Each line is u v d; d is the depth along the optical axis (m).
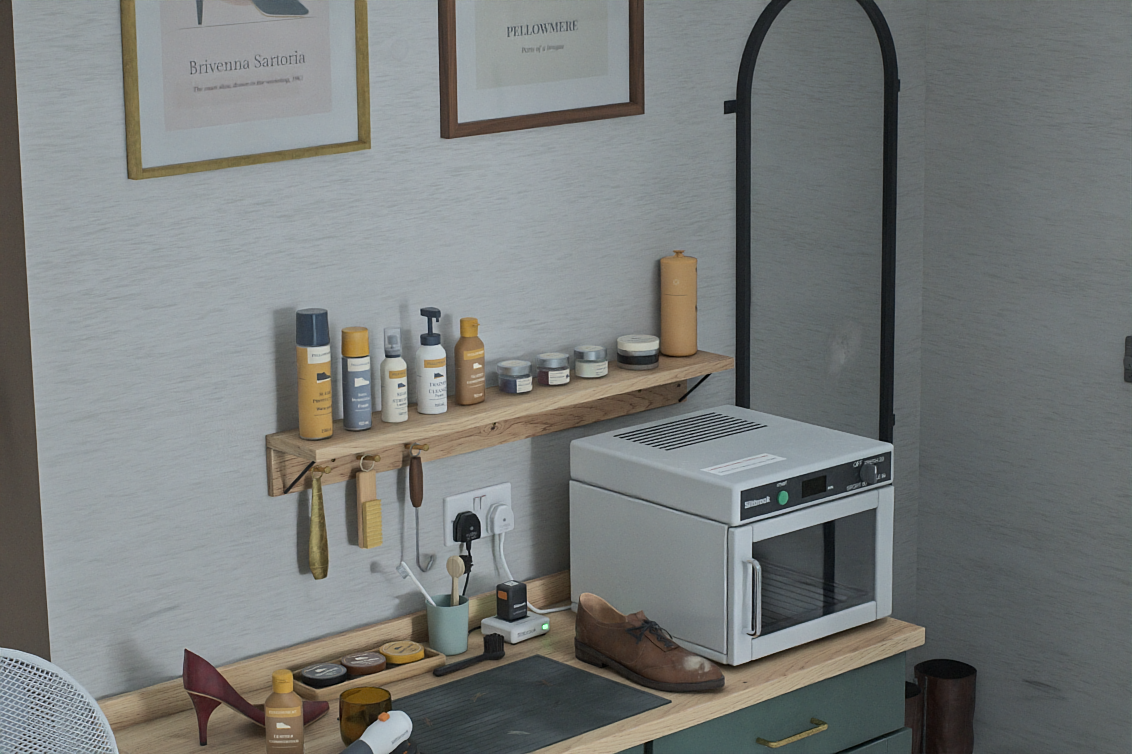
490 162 4.236
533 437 4.400
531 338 4.360
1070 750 4.940
